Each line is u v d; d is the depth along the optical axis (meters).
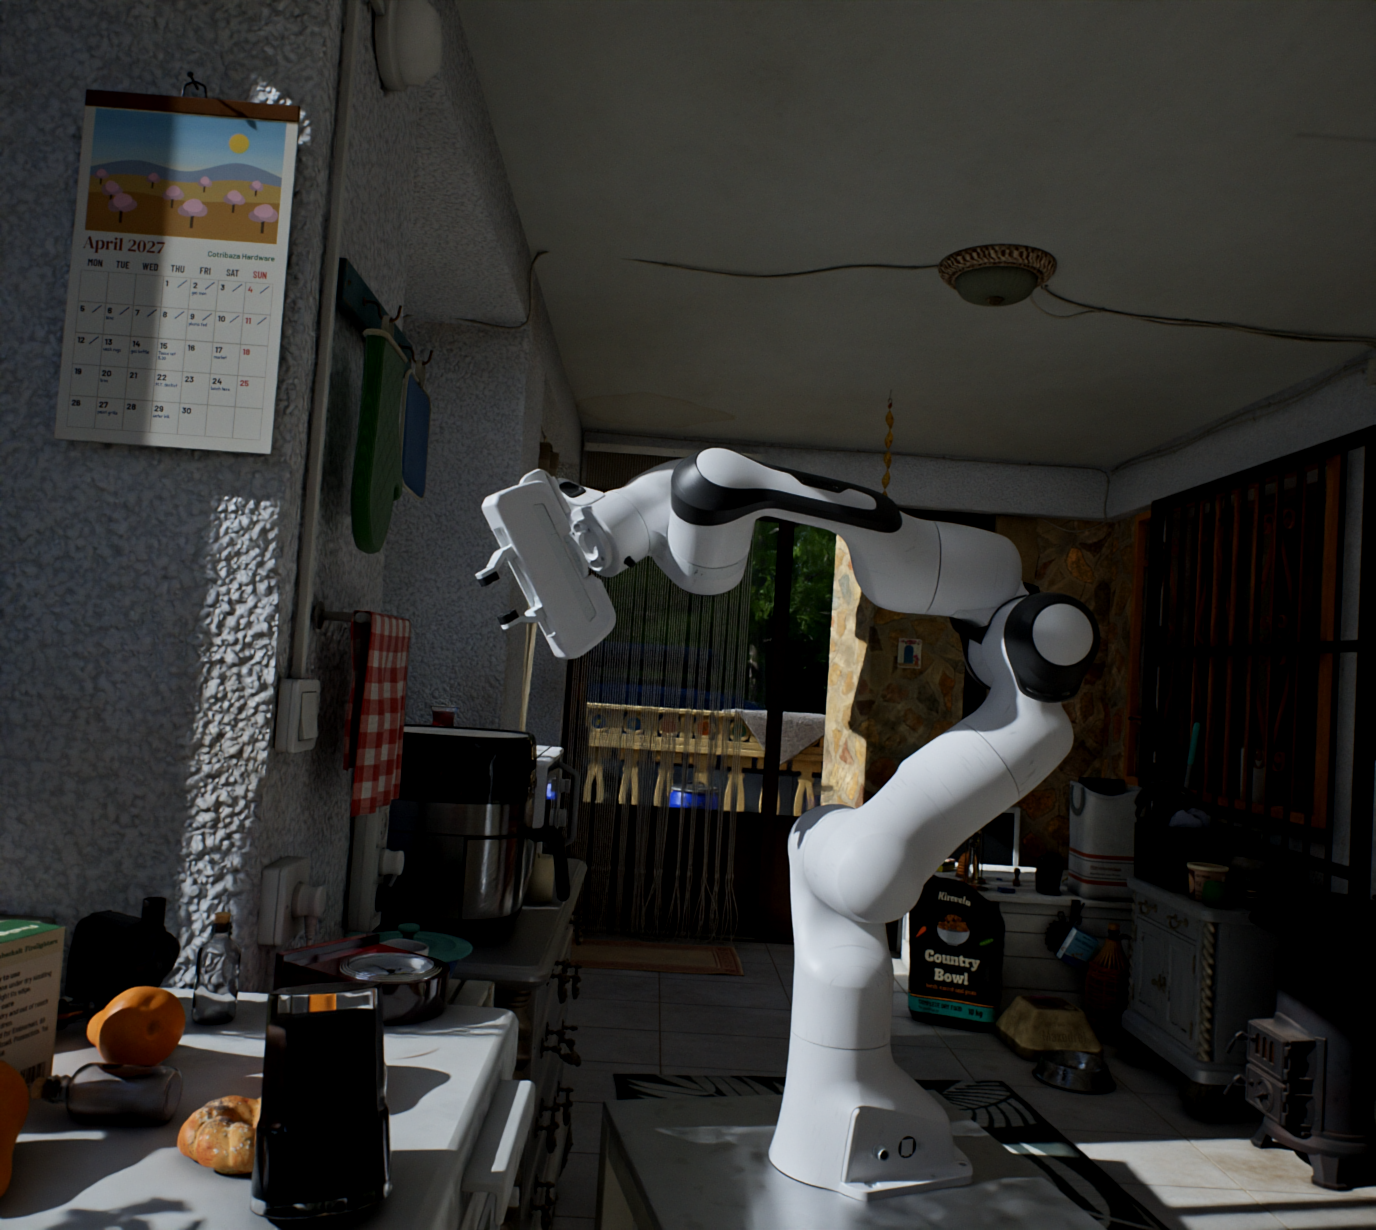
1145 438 4.651
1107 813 4.313
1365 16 1.765
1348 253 2.668
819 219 2.675
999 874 4.767
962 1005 4.038
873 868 1.126
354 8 1.297
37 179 1.234
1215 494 4.236
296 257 1.238
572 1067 3.407
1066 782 5.256
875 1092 1.191
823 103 2.139
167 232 1.220
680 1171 1.185
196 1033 1.027
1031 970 4.266
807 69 2.025
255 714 1.213
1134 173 2.338
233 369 1.215
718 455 1.200
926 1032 3.991
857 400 4.343
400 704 1.536
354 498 1.314
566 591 1.229
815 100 2.130
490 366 3.118
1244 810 3.880
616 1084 3.278
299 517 1.269
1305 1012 2.998
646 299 3.331
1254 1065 3.130
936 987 4.074
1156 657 4.556
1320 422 3.583
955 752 1.236
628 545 1.252
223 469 1.225
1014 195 2.479
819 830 1.228
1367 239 2.584
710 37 1.944
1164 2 1.765
